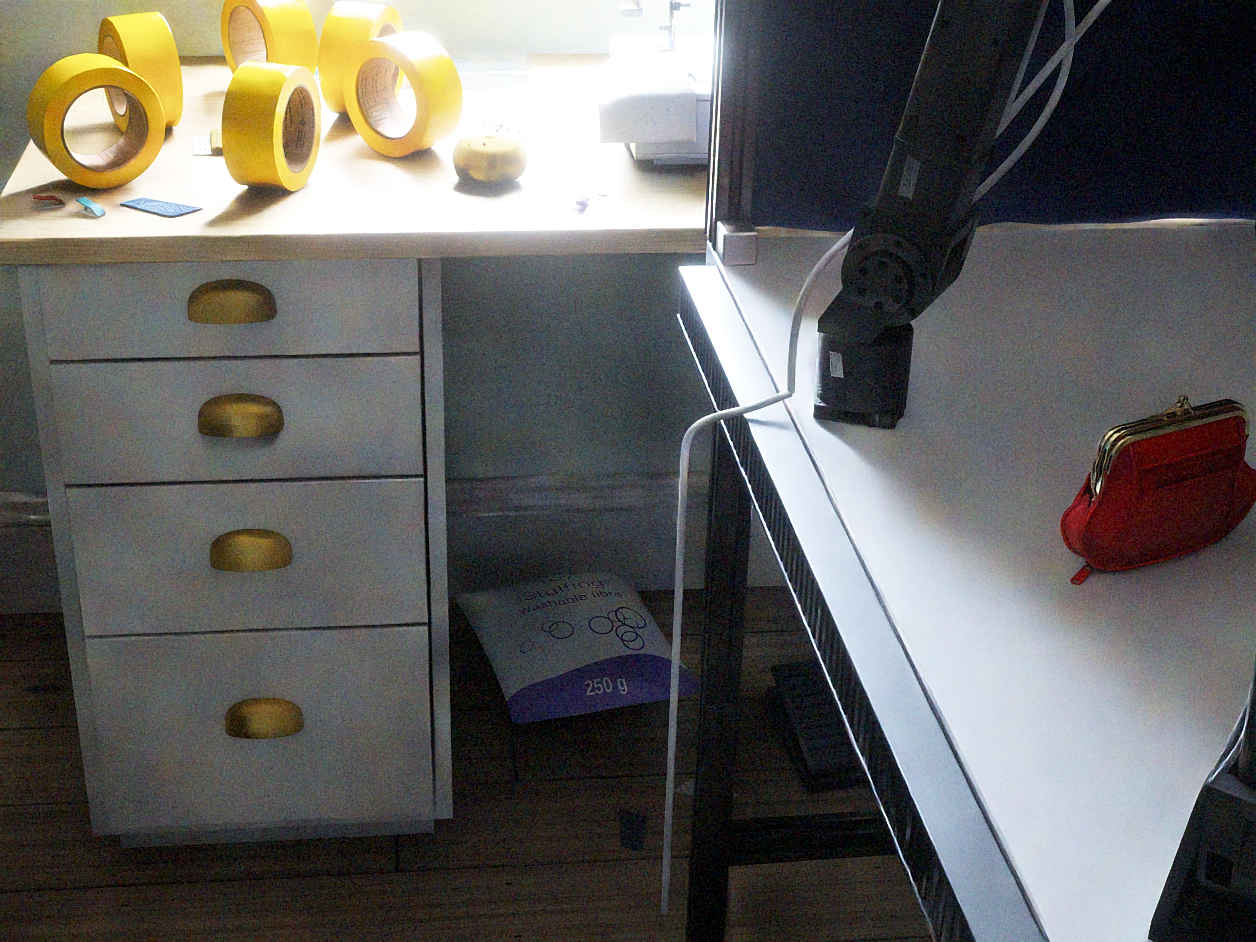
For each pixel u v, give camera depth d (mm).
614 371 2431
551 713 2205
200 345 1738
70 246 1647
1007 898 826
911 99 1123
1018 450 1202
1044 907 817
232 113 1696
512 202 1749
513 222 1702
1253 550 1096
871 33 1470
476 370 2409
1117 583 1059
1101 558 1059
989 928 809
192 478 1800
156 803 1972
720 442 1563
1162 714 948
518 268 2350
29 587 2463
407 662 1924
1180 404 1041
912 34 1487
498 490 2480
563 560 2531
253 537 1825
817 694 2247
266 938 1945
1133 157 1550
